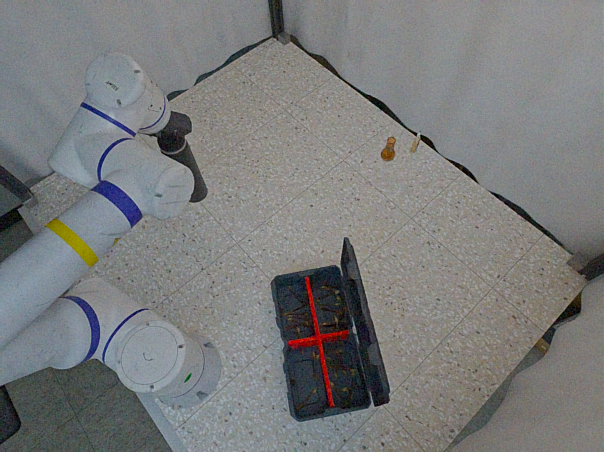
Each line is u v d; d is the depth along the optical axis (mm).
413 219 1340
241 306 1227
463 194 1376
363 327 997
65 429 1814
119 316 947
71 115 1373
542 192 1235
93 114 679
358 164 1445
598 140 997
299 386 1114
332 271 1200
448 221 1332
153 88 733
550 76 971
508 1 938
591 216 1137
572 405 739
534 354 1890
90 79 674
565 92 971
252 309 1222
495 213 1339
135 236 1346
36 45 1160
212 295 1246
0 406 1855
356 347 1083
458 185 1392
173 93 2708
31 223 1385
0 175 1306
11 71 1160
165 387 878
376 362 858
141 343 907
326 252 1297
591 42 858
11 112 1252
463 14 1060
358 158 1457
